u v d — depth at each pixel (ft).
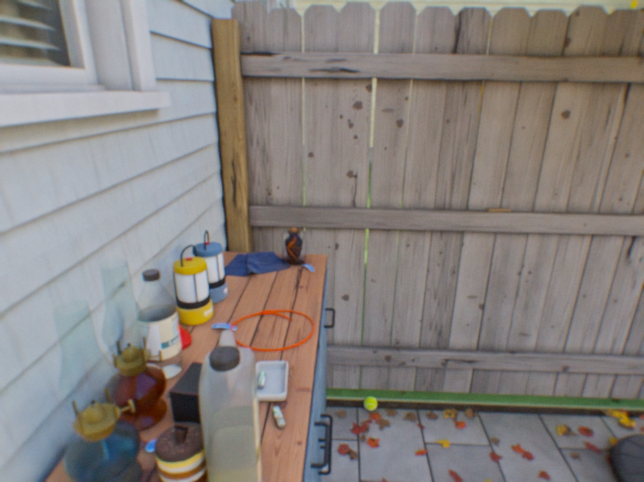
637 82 5.446
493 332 6.941
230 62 5.351
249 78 5.685
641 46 5.384
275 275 5.054
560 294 6.660
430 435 6.648
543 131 5.794
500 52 5.468
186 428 2.408
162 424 2.812
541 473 6.010
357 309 6.878
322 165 6.064
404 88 5.665
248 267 5.122
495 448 6.428
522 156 5.923
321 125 5.868
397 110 5.767
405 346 7.099
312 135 5.920
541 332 6.914
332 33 5.455
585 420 7.000
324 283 4.918
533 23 5.336
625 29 5.328
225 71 5.391
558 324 6.851
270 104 5.794
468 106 5.714
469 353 6.967
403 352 6.991
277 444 2.670
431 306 6.811
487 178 6.051
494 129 5.809
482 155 5.939
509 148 5.918
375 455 6.270
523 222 6.131
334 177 6.120
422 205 6.227
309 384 3.211
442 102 5.710
